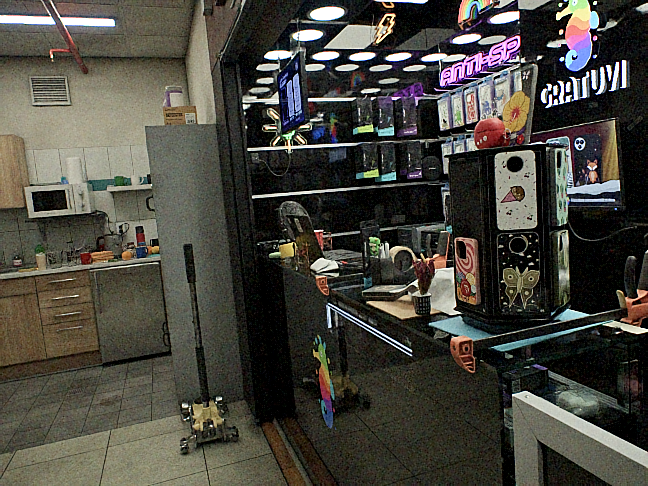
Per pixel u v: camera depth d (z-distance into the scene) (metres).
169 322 2.946
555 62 2.026
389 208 3.200
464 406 0.927
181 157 2.898
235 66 2.564
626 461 0.581
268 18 2.042
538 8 2.079
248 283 2.685
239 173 2.623
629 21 1.703
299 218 2.136
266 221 2.925
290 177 2.955
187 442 2.483
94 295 3.912
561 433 0.676
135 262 3.999
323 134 3.006
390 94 3.141
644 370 1.801
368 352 1.433
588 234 1.968
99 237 4.215
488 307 0.950
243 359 2.994
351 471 1.618
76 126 4.266
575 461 0.658
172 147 2.876
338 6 2.094
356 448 1.544
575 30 1.891
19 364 3.860
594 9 1.827
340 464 1.726
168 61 4.483
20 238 4.184
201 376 2.477
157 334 4.101
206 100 3.311
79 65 4.000
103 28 3.621
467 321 1.042
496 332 0.962
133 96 4.404
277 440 2.565
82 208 3.967
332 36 2.506
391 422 1.261
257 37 2.273
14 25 3.424
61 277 3.857
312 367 1.934
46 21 3.295
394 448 1.262
